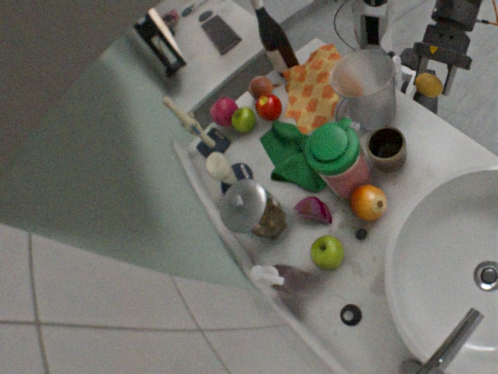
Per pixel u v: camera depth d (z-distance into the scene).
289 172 0.677
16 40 0.067
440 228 0.600
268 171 0.693
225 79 1.062
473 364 0.436
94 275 0.150
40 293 0.086
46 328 0.077
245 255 0.560
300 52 0.913
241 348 0.288
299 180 0.675
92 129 0.293
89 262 0.153
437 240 0.590
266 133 0.749
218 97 1.085
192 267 0.352
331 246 0.547
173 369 0.162
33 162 0.140
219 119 0.700
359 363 0.485
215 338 0.259
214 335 0.262
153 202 0.372
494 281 0.551
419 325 0.481
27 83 0.082
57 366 0.069
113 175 0.294
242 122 0.704
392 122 0.767
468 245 0.589
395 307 0.426
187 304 0.263
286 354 0.368
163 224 0.358
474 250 0.584
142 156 0.437
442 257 0.575
